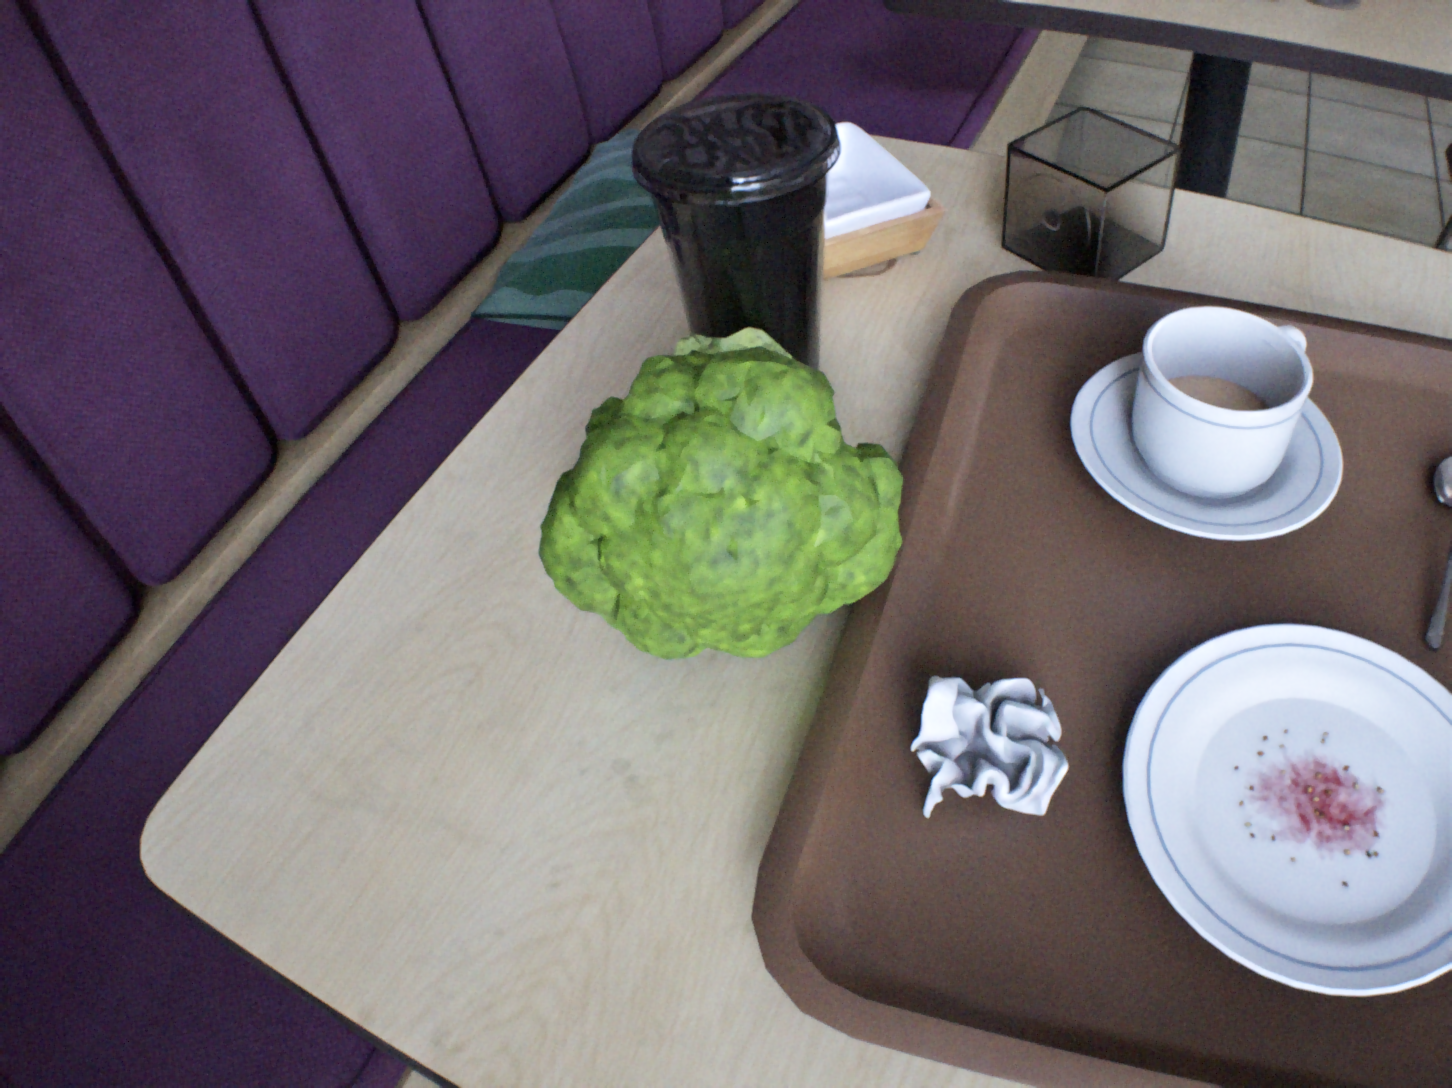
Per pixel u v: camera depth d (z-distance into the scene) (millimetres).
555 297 1068
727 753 448
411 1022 381
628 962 390
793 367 404
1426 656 425
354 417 1091
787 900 378
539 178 1265
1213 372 518
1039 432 548
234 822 450
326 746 473
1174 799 387
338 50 962
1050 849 395
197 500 928
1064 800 408
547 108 1247
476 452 596
